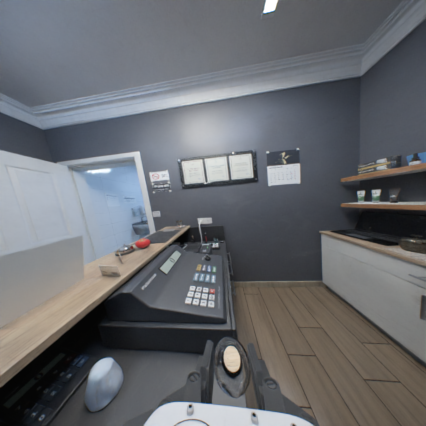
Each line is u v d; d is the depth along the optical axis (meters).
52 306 0.268
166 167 1.114
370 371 0.573
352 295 0.829
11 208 0.837
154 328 0.292
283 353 0.663
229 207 1.109
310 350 0.667
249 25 0.645
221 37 0.683
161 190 1.147
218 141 1.041
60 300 0.285
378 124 0.826
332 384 0.543
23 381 0.255
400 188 0.702
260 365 0.099
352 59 0.830
